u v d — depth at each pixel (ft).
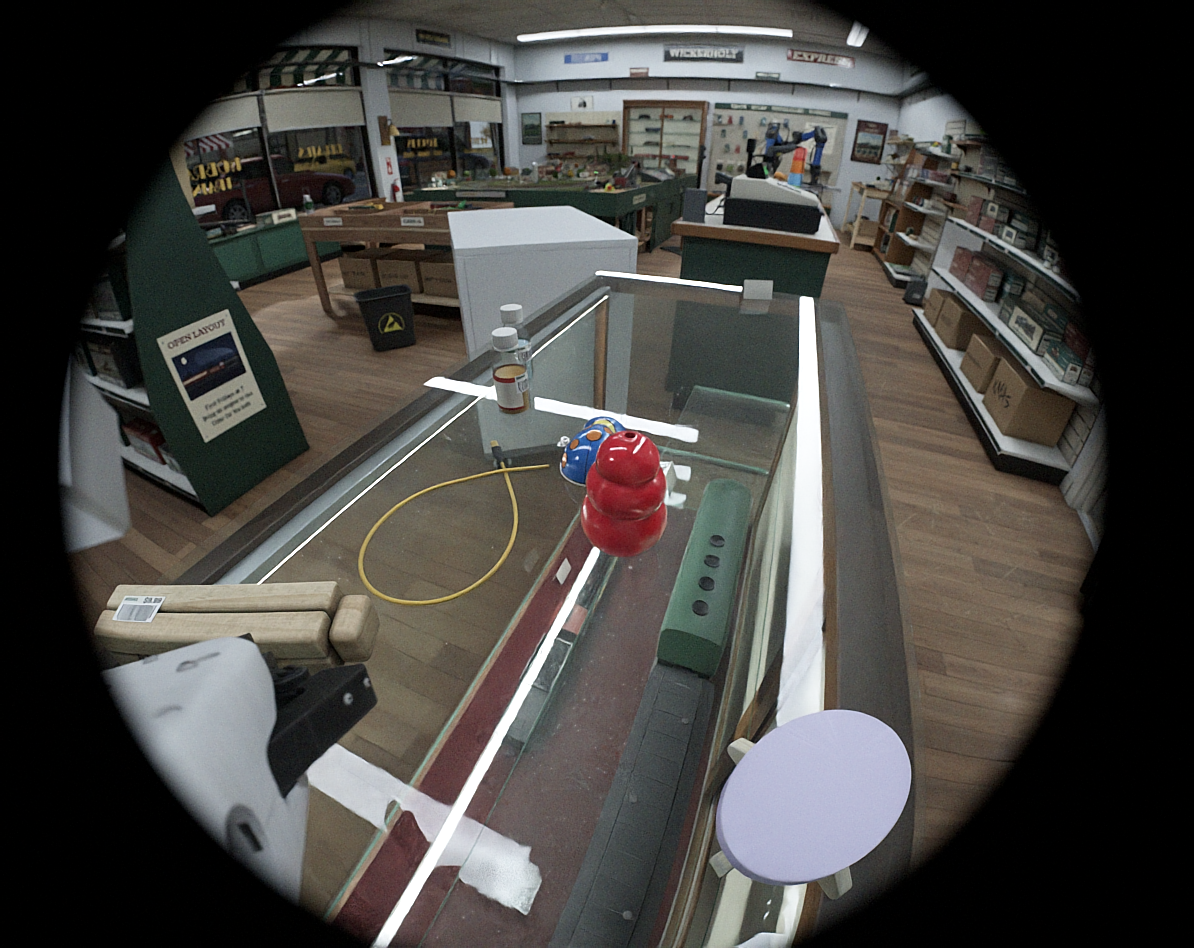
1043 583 4.771
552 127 29.512
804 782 0.576
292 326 11.710
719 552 1.799
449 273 11.007
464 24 20.937
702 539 1.861
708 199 27.823
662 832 1.057
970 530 5.562
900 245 16.945
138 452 6.209
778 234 5.806
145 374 4.508
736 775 0.588
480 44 24.303
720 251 6.295
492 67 26.564
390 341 10.052
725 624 1.553
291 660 0.837
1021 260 6.597
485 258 4.719
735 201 6.014
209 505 5.627
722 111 25.389
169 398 4.845
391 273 11.649
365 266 11.840
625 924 0.889
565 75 27.291
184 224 4.437
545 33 23.667
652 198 16.804
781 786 0.574
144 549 5.178
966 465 6.736
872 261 19.178
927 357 10.278
